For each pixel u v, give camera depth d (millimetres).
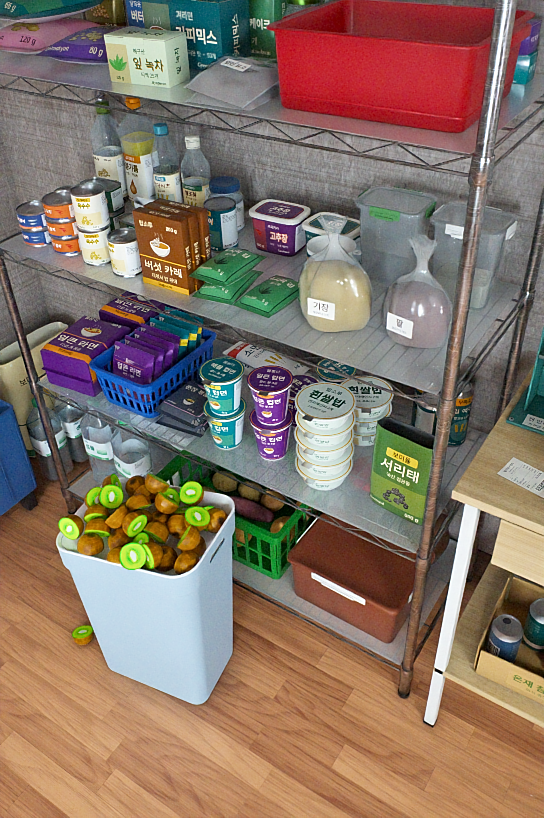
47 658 1927
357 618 1798
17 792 1656
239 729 1758
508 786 1634
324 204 1714
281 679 1858
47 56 1378
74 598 2077
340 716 1776
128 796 1642
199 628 1600
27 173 2271
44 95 1383
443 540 1913
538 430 1367
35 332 2474
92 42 1367
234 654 1919
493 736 1725
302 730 1751
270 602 1940
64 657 1927
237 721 1774
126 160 1814
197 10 1305
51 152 2155
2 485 2198
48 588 2108
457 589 1423
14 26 1482
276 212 1629
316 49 1073
